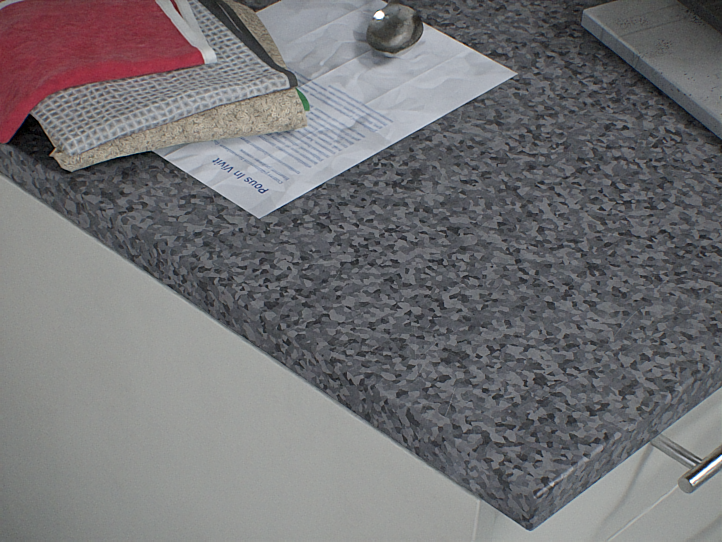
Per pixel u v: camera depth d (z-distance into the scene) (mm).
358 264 1203
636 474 1268
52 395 1390
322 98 1331
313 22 1400
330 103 1327
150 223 1221
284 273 1193
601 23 1396
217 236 1215
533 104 1341
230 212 1234
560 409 1118
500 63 1376
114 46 1290
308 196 1251
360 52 1375
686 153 1309
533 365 1144
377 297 1181
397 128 1311
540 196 1265
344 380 1137
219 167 1267
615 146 1310
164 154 1274
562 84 1361
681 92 1341
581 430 1106
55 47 1286
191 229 1219
